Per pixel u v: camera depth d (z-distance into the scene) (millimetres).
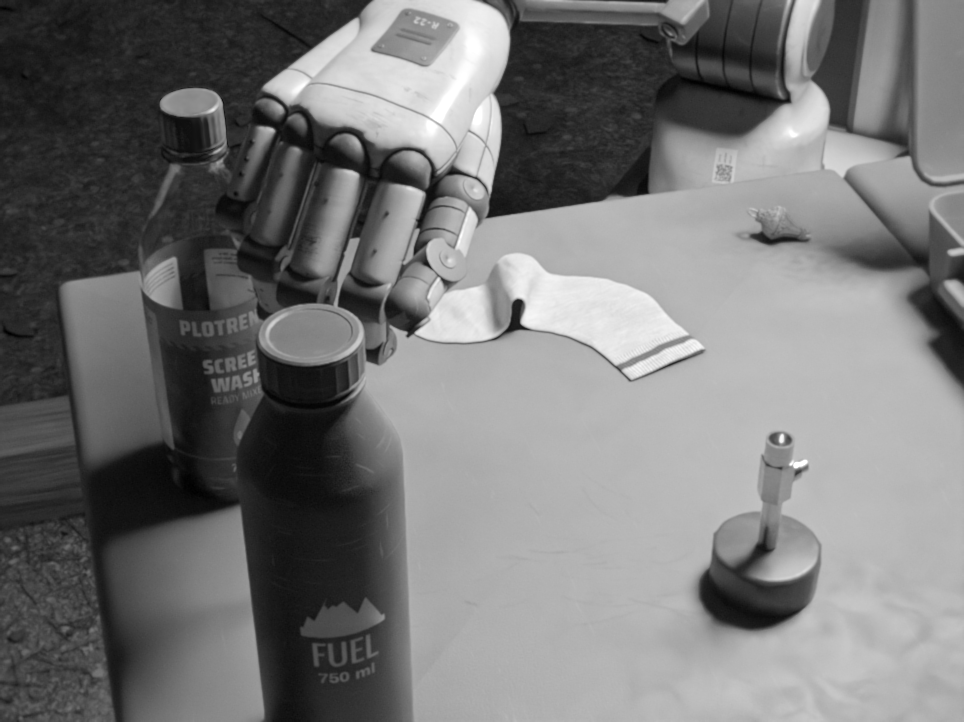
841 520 1012
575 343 1155
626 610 953
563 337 1161
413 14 907
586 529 1007
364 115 851
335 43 910
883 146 1622
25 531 2128
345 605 775
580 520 1013
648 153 1614
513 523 1011
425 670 918
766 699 900
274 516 748
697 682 910
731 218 1282
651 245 1252
